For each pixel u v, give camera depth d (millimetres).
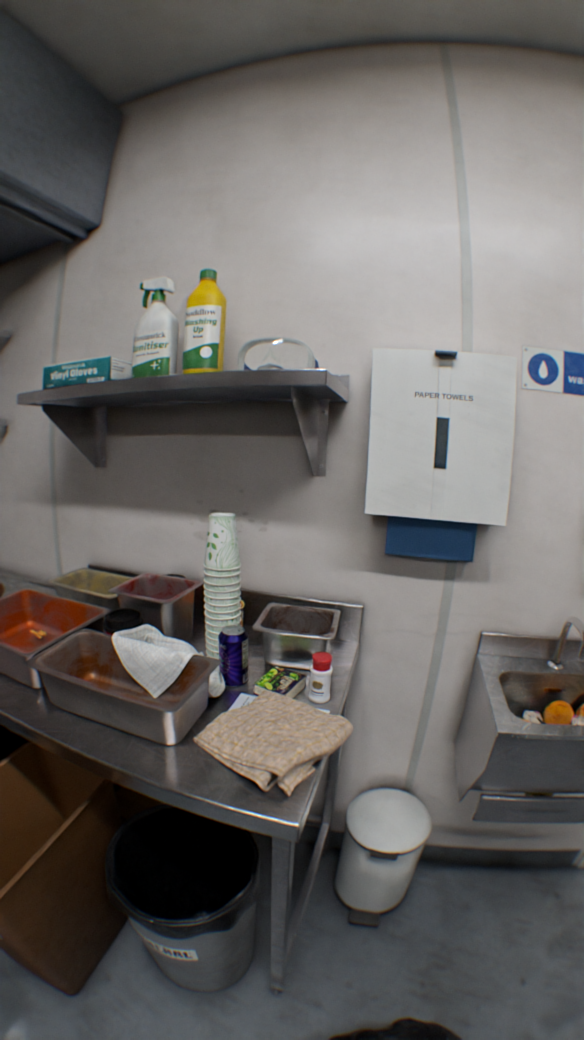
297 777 533
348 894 930
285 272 903
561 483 825
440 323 834
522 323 781
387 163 773
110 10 485
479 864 1059
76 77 672
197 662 709
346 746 1100
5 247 1013
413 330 854
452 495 780
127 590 927
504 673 846
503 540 886
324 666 731
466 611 939
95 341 1081
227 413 1011
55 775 902
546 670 837
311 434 897
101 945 691
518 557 883
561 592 866
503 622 918
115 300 1040
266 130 824
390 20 570
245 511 1047
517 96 624
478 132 688
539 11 413
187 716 615
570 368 768
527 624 902
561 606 871
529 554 874
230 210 902
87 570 1157
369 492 825
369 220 822
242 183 877
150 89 848
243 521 1053
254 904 667
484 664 884
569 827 953
